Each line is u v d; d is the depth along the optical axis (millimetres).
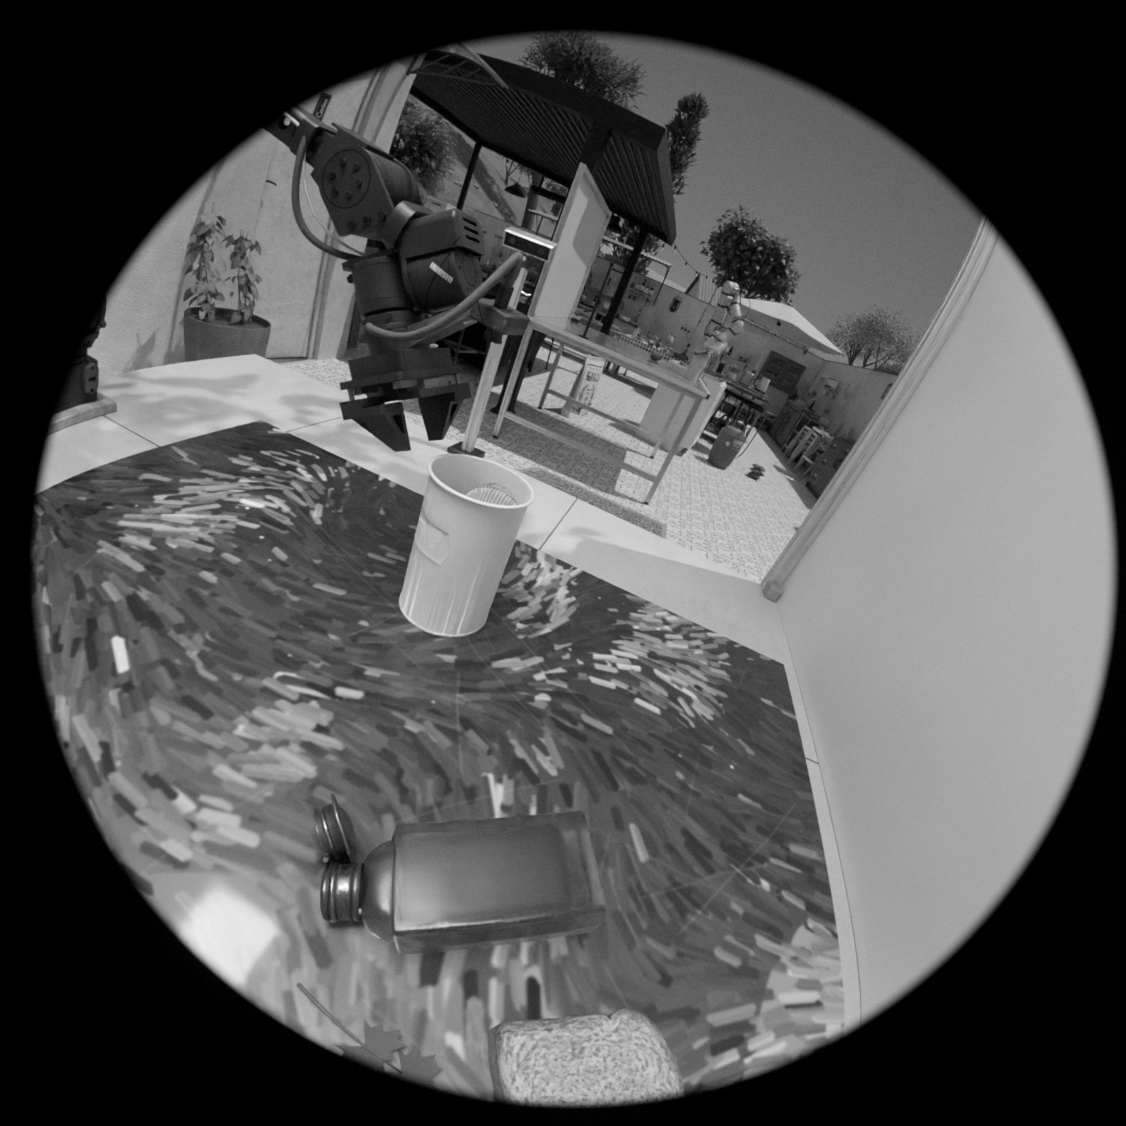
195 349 2097
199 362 877
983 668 396
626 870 372
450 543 454
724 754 527
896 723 476
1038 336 459
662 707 555
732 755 530
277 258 2794
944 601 486
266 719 362
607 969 302
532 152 5523
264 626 435
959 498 528
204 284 1988
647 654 631
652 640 662
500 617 580
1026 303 494
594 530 900
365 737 385
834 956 358
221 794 301
